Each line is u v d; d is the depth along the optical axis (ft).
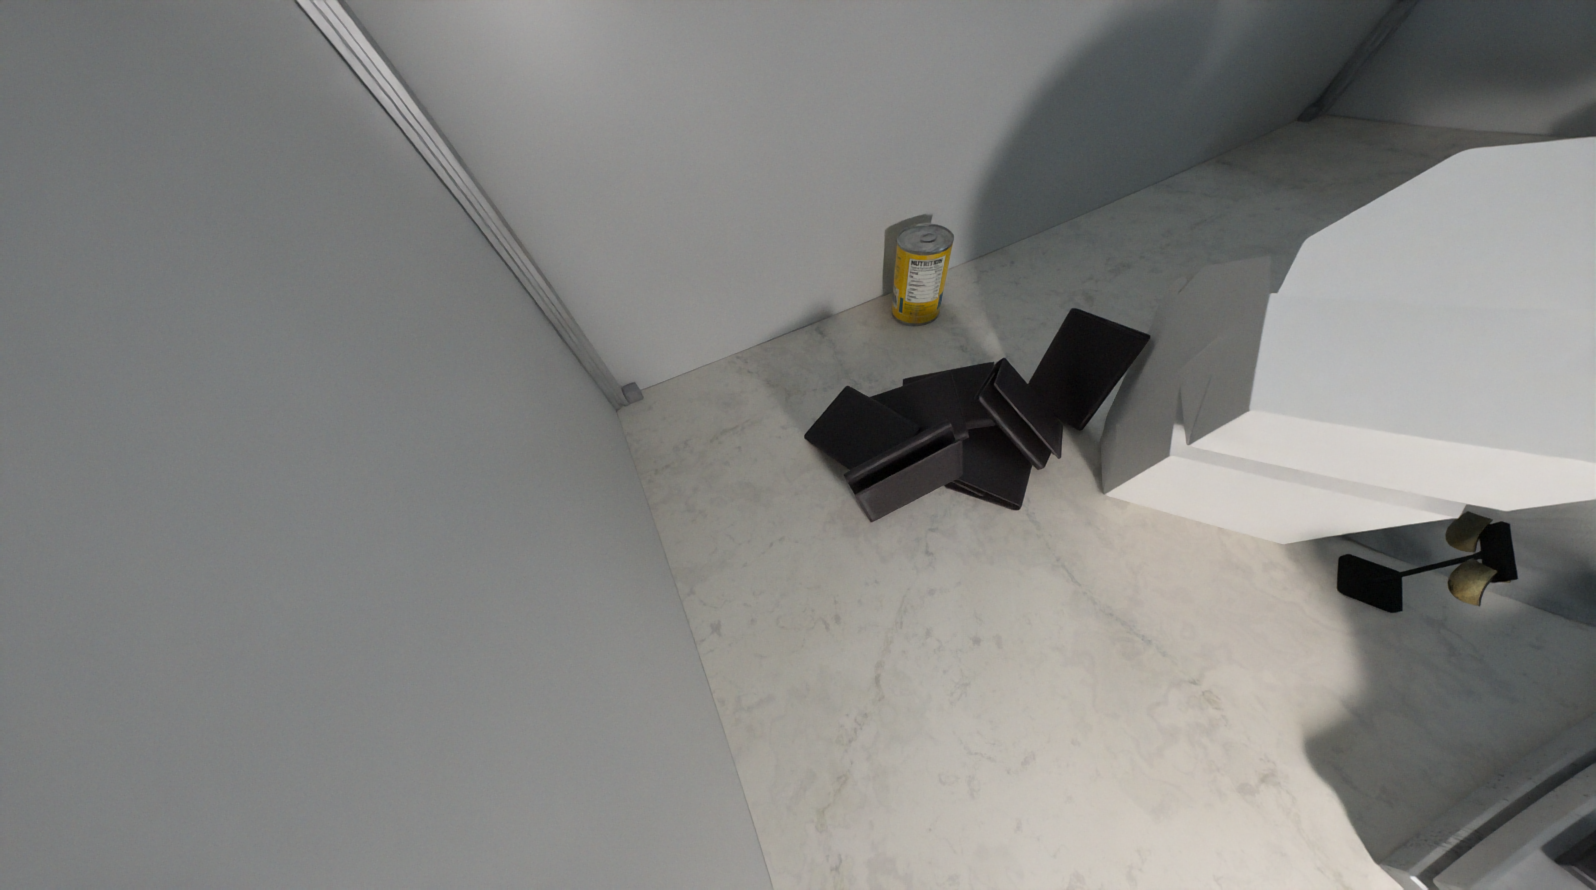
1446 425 0.791
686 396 1.853
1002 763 1.043
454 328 0.743
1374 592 1.201
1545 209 0.795
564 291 1.463
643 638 0.878
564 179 1.256
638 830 0.561
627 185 1.332
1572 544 1.266
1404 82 2.568
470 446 0.604
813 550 1.395
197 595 0.273
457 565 0.468
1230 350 0.947
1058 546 1.343
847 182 1.652
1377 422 0.810
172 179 0.415
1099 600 1.242
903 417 1.489
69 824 0.212
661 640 0.979
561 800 0.455
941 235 1.792
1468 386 0.792
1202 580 1.256
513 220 1.271
